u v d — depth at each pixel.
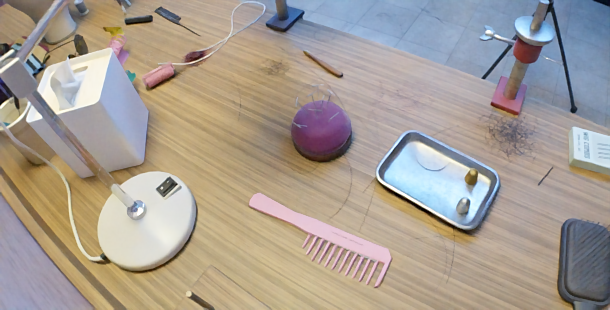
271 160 0.586
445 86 0.677
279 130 0.624
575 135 0.571
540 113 0.629
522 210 0.514
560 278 0.437
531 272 0.455
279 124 0.632
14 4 0.698
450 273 0.463
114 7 0.921
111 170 0.573
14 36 0.884
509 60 2.023
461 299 0.440
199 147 0.606
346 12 2.345
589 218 0.497
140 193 0.518
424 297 0.445
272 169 0.576
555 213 0.507
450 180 0.549
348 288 0.457
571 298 0.416
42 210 0.529
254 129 0.627
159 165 0.585
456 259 0.475
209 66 0.735
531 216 0.507
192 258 0.484
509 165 0.564
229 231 0.511
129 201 0.465
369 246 0.487
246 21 0.829
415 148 0.588
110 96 0.507
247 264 0.480
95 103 0.466
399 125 0.622
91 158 0.389
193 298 0.369
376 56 0.734
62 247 0.454
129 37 0.821
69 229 0.508
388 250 0.483
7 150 0.613
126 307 0.437
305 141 0.558
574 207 0.511
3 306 0.195
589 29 2.218
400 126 0.621
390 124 0.624
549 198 0.523
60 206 0.534
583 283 0.421
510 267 0.462
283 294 0.454
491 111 0.636
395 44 2.126
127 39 0.817
